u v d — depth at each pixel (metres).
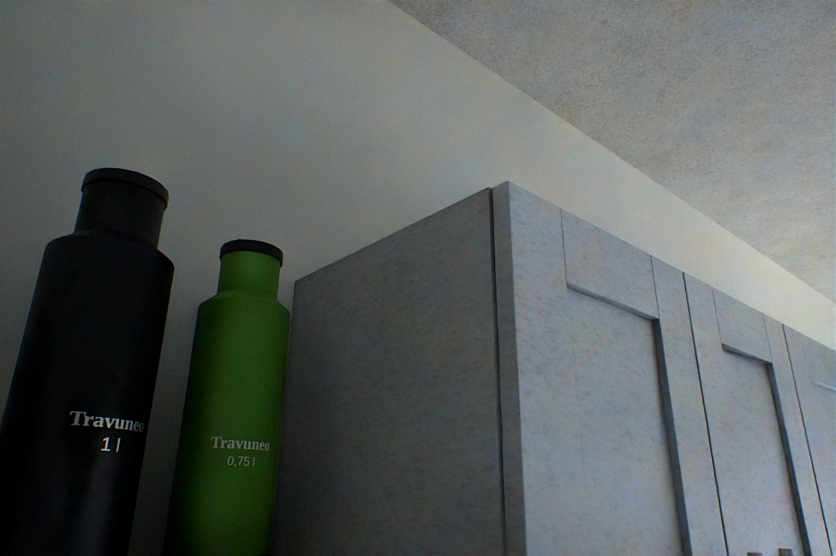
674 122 1.276
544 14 0.995
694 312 0.653
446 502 0.441
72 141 0.580
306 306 0.670
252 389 0.489
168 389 0.580
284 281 0.700
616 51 1.076
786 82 1.152
